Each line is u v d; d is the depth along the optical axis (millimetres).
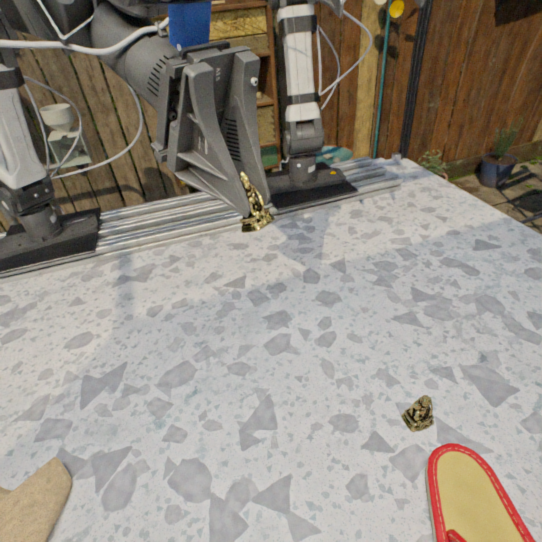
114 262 732
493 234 703
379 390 460
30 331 594
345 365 493
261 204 344
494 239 690
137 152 1956
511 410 426
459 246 682
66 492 385
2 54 499
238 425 438
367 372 481
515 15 2250
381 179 862
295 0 668
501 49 2341
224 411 454
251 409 453
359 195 847
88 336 575
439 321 541
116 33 307
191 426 442
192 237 771
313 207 824
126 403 474
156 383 495
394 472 383
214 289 641
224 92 312
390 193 868
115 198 2057
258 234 773
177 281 667
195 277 672
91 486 396
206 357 522
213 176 325
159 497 382
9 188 635
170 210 865
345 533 344
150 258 733
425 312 558
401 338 522
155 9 295
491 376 462
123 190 2048
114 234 791
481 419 420
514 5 2215
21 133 578
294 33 680
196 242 767
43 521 357
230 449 416
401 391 456
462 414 426
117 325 589
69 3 307
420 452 397
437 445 401
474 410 429
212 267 693
